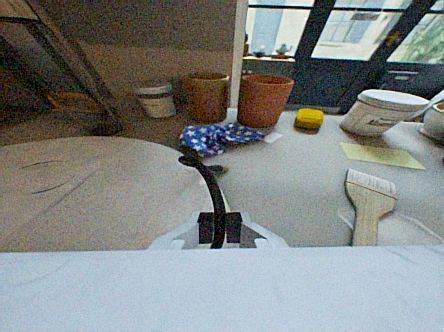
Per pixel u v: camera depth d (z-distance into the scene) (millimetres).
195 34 331
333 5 1381
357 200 193
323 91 2059
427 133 349
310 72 1882
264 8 1459
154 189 186
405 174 245
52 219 152
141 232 145
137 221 154
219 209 90
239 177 227
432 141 334
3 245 133
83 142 259
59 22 343
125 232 145
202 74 339
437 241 163
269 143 304
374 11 1384
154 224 152
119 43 364
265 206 189
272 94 282
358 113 320
